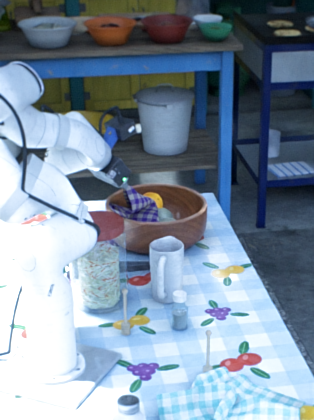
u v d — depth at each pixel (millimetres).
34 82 1802
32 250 1648
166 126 4139
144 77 5571
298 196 4574
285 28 4090
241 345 1926
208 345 1778
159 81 5609
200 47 3780
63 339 1754
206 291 2137
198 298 2107
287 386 1792
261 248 4038
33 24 3823
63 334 1749
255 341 1940
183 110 4134
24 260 1664
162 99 4113
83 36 3925
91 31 3748
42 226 1679
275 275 3808
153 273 2058
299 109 5872
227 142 4027
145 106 4119
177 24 3915
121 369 1841
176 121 4140
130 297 2109
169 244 2094
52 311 1716
